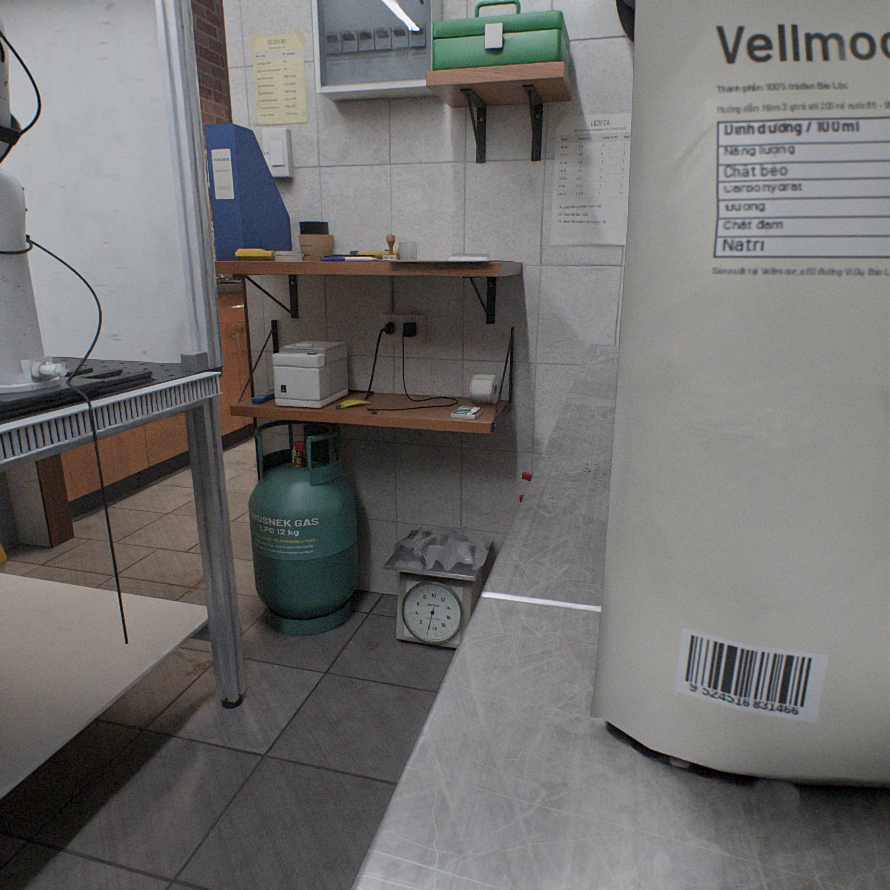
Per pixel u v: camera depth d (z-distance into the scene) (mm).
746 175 151
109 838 1199
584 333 1699
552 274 1680
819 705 169
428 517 1966
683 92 154
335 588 1817
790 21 149
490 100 1552
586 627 263
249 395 3768
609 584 194
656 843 165
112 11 1226
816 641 165
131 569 2242
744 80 150
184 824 1229
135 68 1243
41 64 1297
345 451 1978
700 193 154
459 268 1420
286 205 1814
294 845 1185
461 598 1751
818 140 148
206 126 1543
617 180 1579
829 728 170
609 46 1508
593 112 1554
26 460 941
